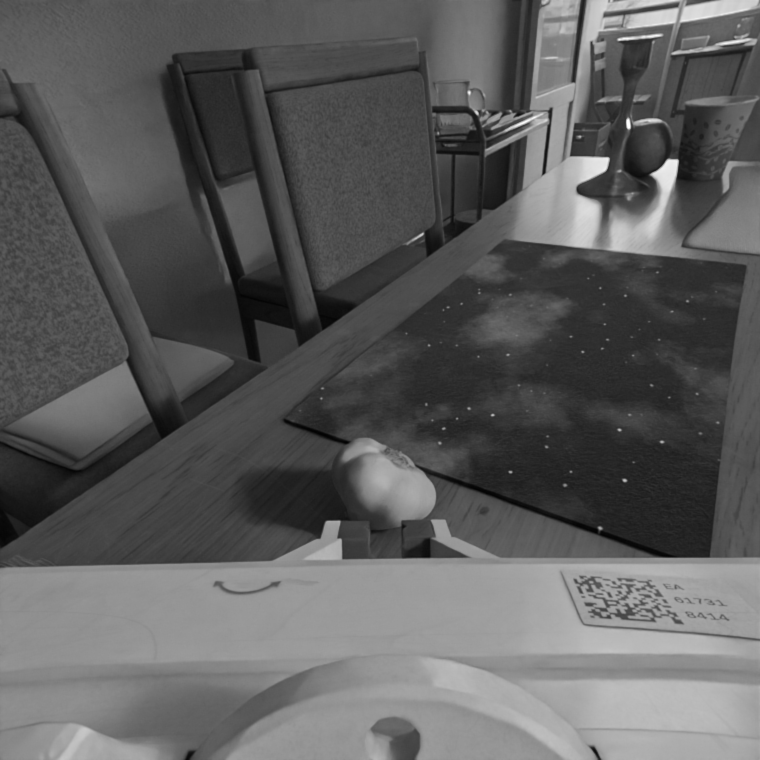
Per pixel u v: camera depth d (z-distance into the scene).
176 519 0.261
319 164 0.615
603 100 3.958
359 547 0.158
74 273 0.475
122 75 1.130
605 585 0.111
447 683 0.063
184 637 0.095
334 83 0.635
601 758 0.069
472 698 0.062
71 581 0.116
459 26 2.276
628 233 0.579
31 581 0.116
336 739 0.062
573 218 0.637
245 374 0.947
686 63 3.901
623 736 0.073
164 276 1.325
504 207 0.697
